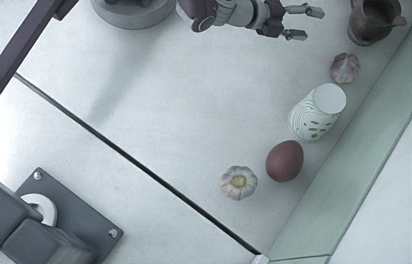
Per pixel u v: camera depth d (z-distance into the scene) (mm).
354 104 772
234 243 678
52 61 763
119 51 778
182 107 749
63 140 716
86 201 685
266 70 784
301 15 827
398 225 276
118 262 658
